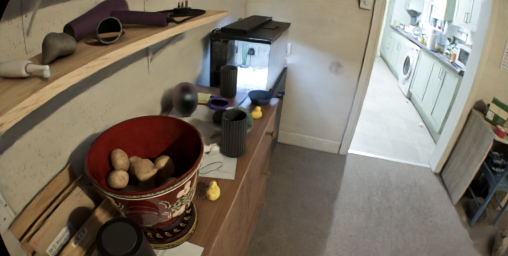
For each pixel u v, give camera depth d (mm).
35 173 400
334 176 1936
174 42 962
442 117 2327
